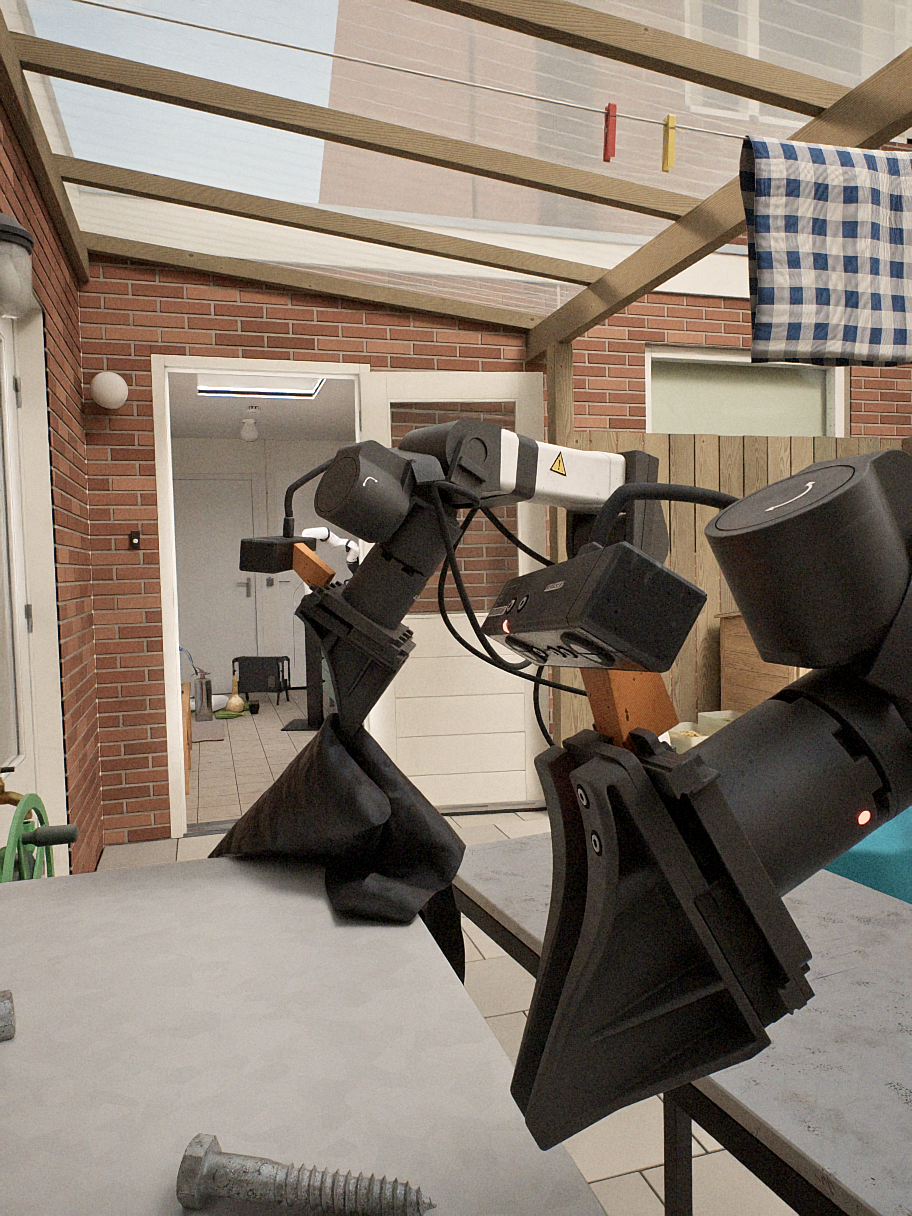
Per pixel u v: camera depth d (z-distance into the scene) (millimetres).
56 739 2720
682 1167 1186
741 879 255
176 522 7699
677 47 1946
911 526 286
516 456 745
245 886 716
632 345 4142
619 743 281
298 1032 487
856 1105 541
